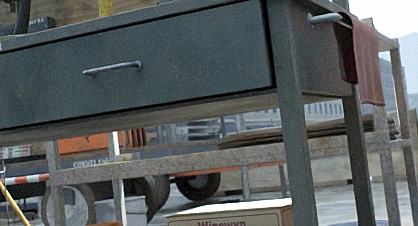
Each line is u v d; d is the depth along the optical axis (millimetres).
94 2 2253
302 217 1365
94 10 2252
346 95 1824
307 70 1494
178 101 1536
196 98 1513
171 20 1467
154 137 5196
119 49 1521
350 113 1851
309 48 1531
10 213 10372
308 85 1485
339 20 1446
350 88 1835
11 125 1646
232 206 1767
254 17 1387
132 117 1613
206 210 1743
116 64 1479
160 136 5036
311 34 1561
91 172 2775
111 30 1531
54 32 1589
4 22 2411
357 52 1496
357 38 1506
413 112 8103
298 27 1476
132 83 1506
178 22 1460
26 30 2081
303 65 1472
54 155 2858
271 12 1397
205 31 1433
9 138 1865
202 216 1656
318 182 8354
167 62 1470
